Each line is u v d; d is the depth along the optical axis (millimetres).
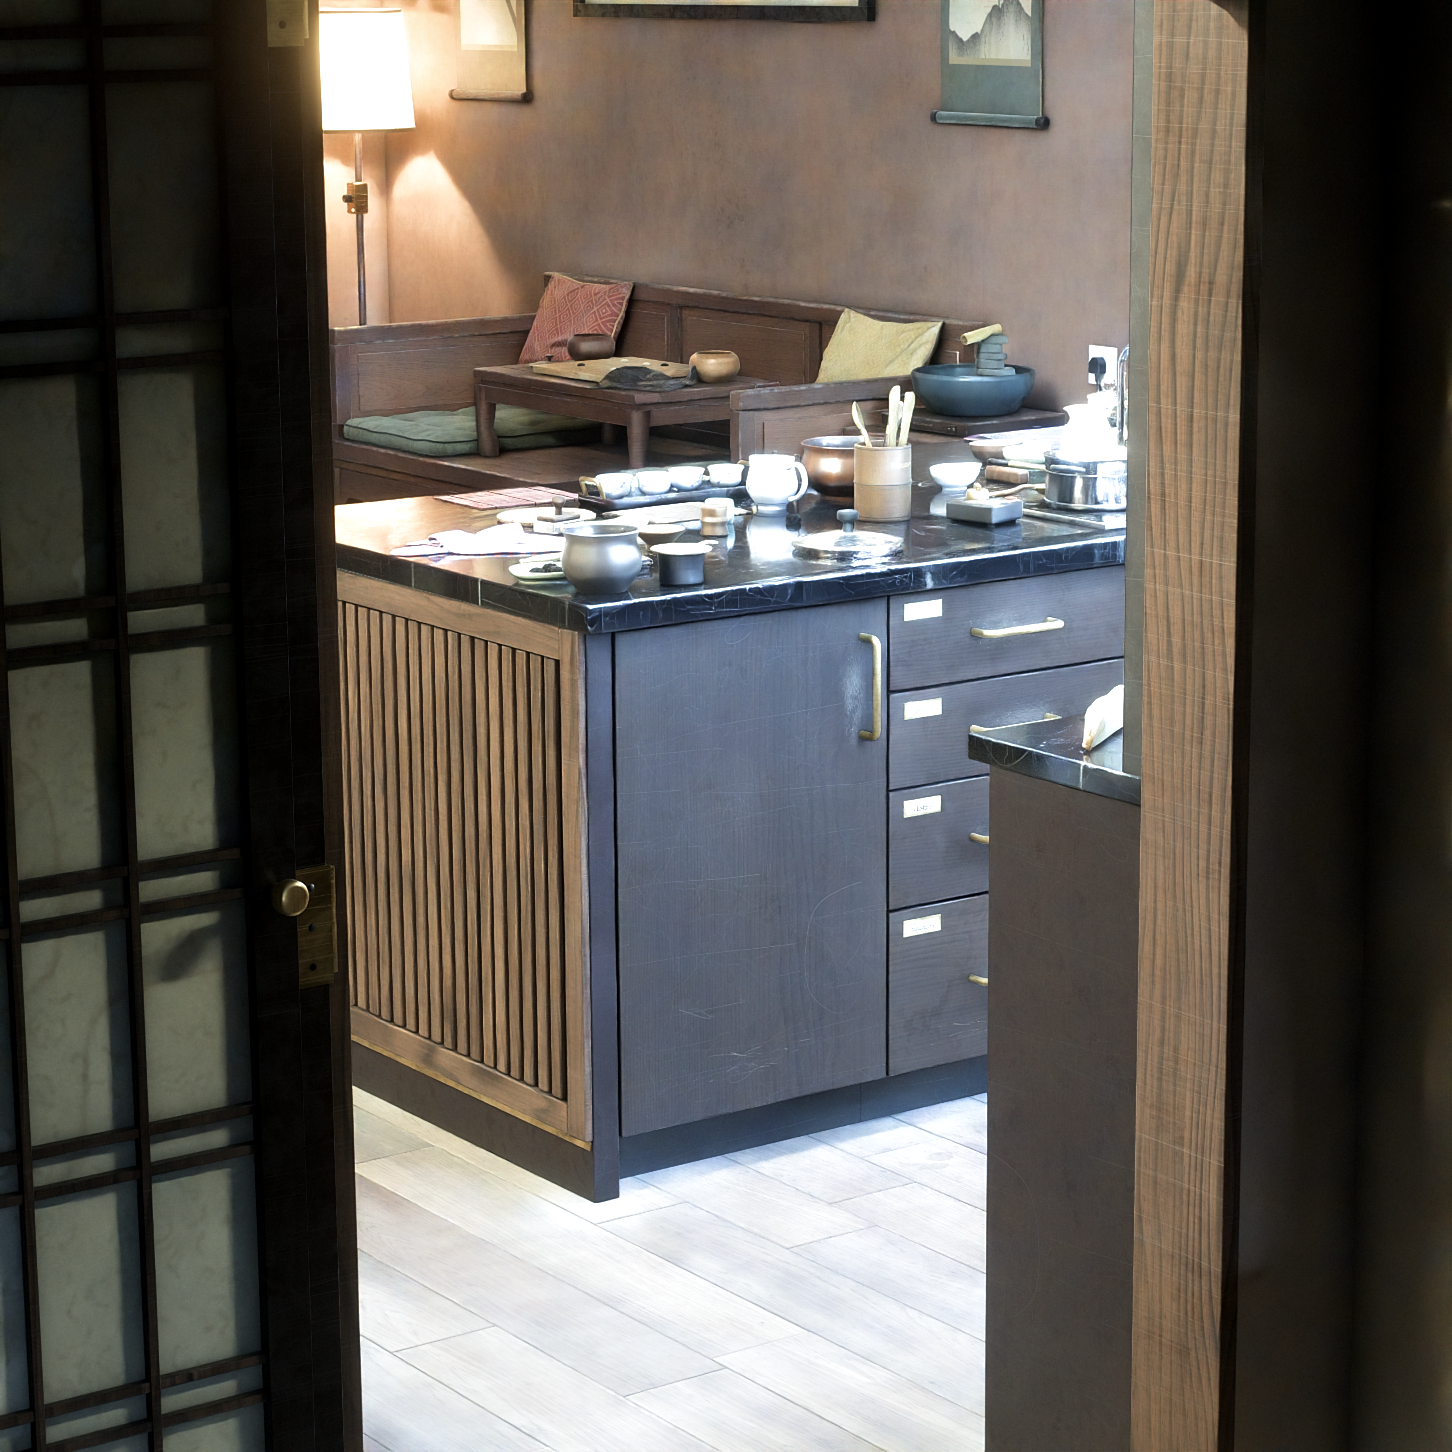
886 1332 4517
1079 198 8254
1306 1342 3437
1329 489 3267
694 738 4956
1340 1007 3388
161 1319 2627
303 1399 2696
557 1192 5039
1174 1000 3358
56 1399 2588
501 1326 4547
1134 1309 3462
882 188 8838
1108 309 8222
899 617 5130
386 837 5322
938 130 8634
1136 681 3701
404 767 5245
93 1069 2561
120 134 2455
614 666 4861
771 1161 5161
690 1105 5058
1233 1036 3310
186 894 2580
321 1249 2717
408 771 5241
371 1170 5137
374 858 5359
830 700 5083
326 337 2645
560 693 4892
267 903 2607
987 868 5305
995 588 5225
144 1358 2625
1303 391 3228
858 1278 4703
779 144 9156
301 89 2600
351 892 5430
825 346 9014
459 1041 5216
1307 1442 3461
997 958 3947
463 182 10412
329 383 2653
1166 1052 3376
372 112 10263
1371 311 3261
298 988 2634
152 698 2540
